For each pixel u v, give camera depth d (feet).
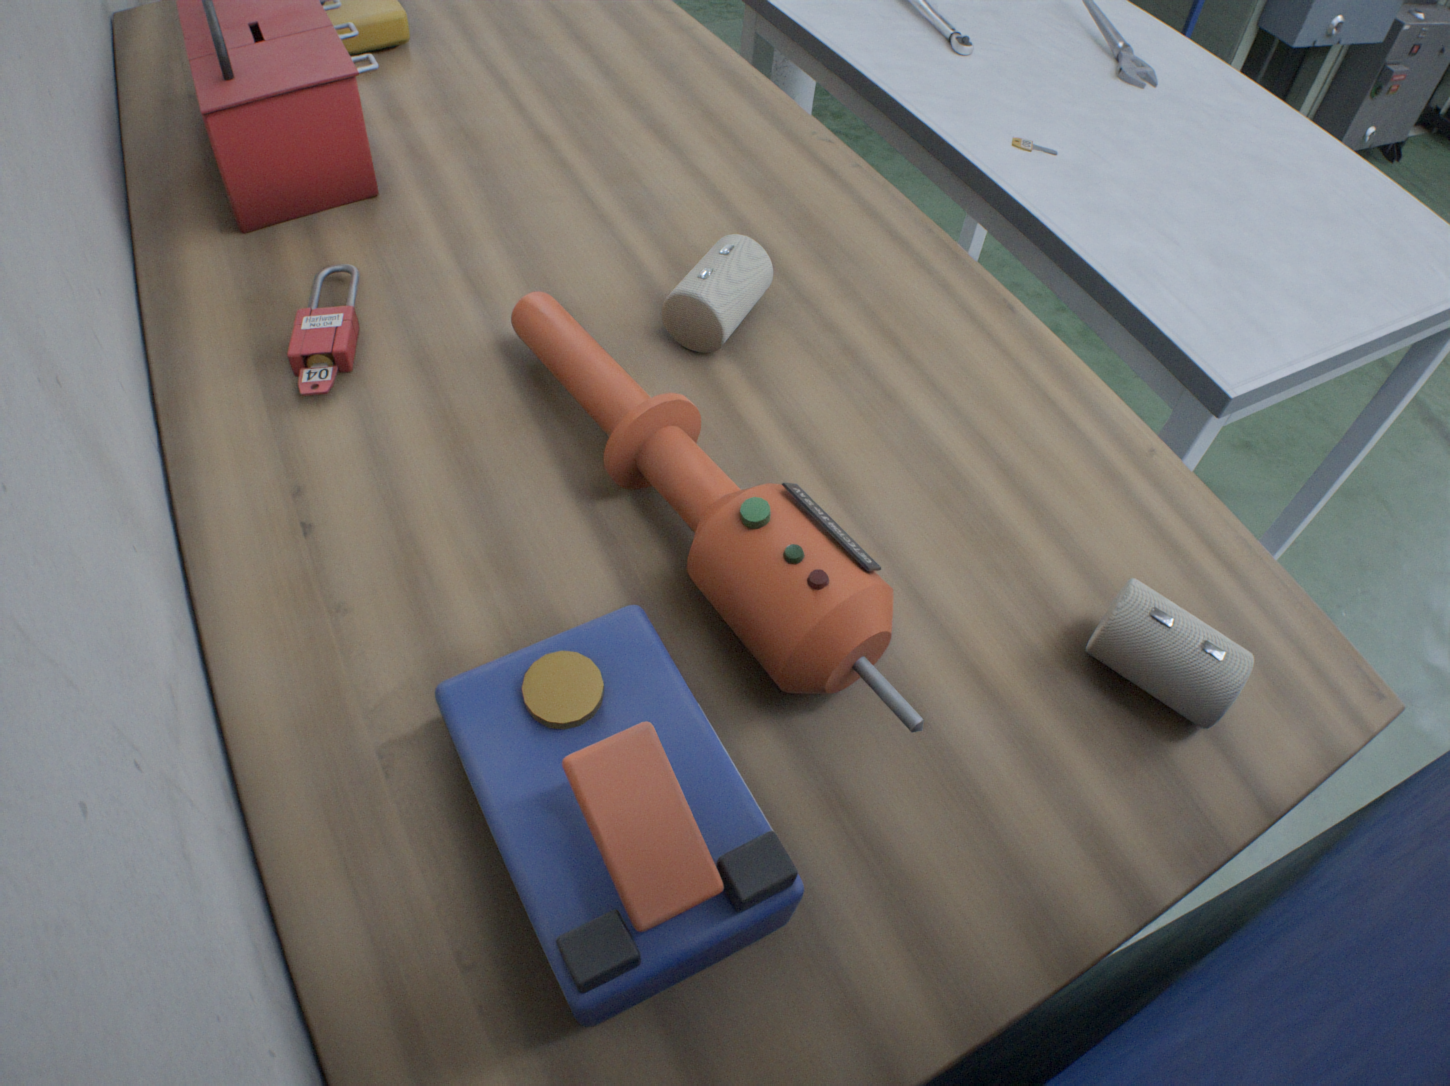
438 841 1.278
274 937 1.188
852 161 2.445
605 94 2.573
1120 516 1.752
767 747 1.410
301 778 1.311
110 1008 0.627
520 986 1.171
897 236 2.244
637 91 2.597
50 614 0.833
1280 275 2.736
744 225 2.214
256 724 1.354
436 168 2.281
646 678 1.280
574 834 1.140
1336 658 1.592
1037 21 3.789
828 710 1.456
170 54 2.655
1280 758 1.459
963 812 1.370
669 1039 1.147
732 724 1.429
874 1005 1.192
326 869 1.235
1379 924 0.749
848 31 3.487
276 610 1.476
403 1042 1.111
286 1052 1.006
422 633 1.476
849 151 2.477
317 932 1.182
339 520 1.595
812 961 1.223
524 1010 1.153
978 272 2.185
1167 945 1.828
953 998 1.204
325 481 1.645
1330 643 1.612
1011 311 2.104
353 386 1.792
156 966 0.753
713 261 1.873
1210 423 2.493
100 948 0.657
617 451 1.564
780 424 1.818
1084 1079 1.042
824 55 3.427
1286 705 1.523
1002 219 2.948
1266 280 2.706
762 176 2.358
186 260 2.005
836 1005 1.190
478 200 2.203
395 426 1.737
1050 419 1.897
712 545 1.410
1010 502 1.748
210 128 1.838
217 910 0.998
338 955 1.167
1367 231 3.009
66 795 0.715
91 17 2.376
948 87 3.256
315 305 1.879
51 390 1.076
